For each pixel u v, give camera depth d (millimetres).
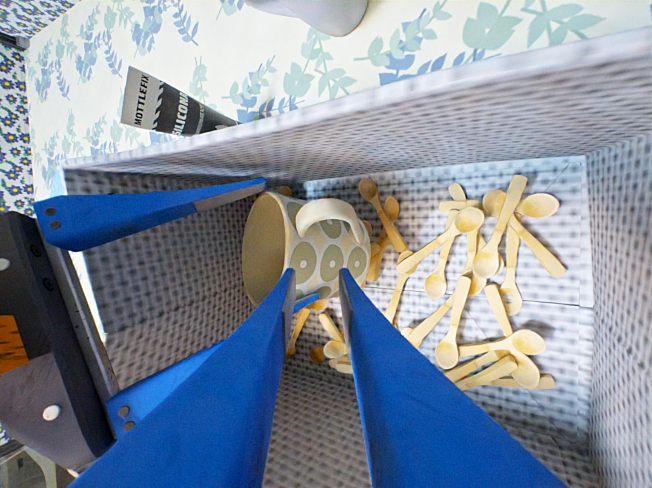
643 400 127
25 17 584
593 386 213
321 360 324
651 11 198
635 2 201
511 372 238
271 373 72
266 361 67
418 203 272
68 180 186
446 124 127
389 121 114
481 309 254
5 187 649
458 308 242
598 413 199
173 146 130
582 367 222
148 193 163
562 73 68
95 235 156
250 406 53
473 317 257
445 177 260
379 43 286
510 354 244
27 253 134
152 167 195
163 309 230
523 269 238
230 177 273
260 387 59
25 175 677
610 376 173
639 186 145
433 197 266
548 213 223
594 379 210
